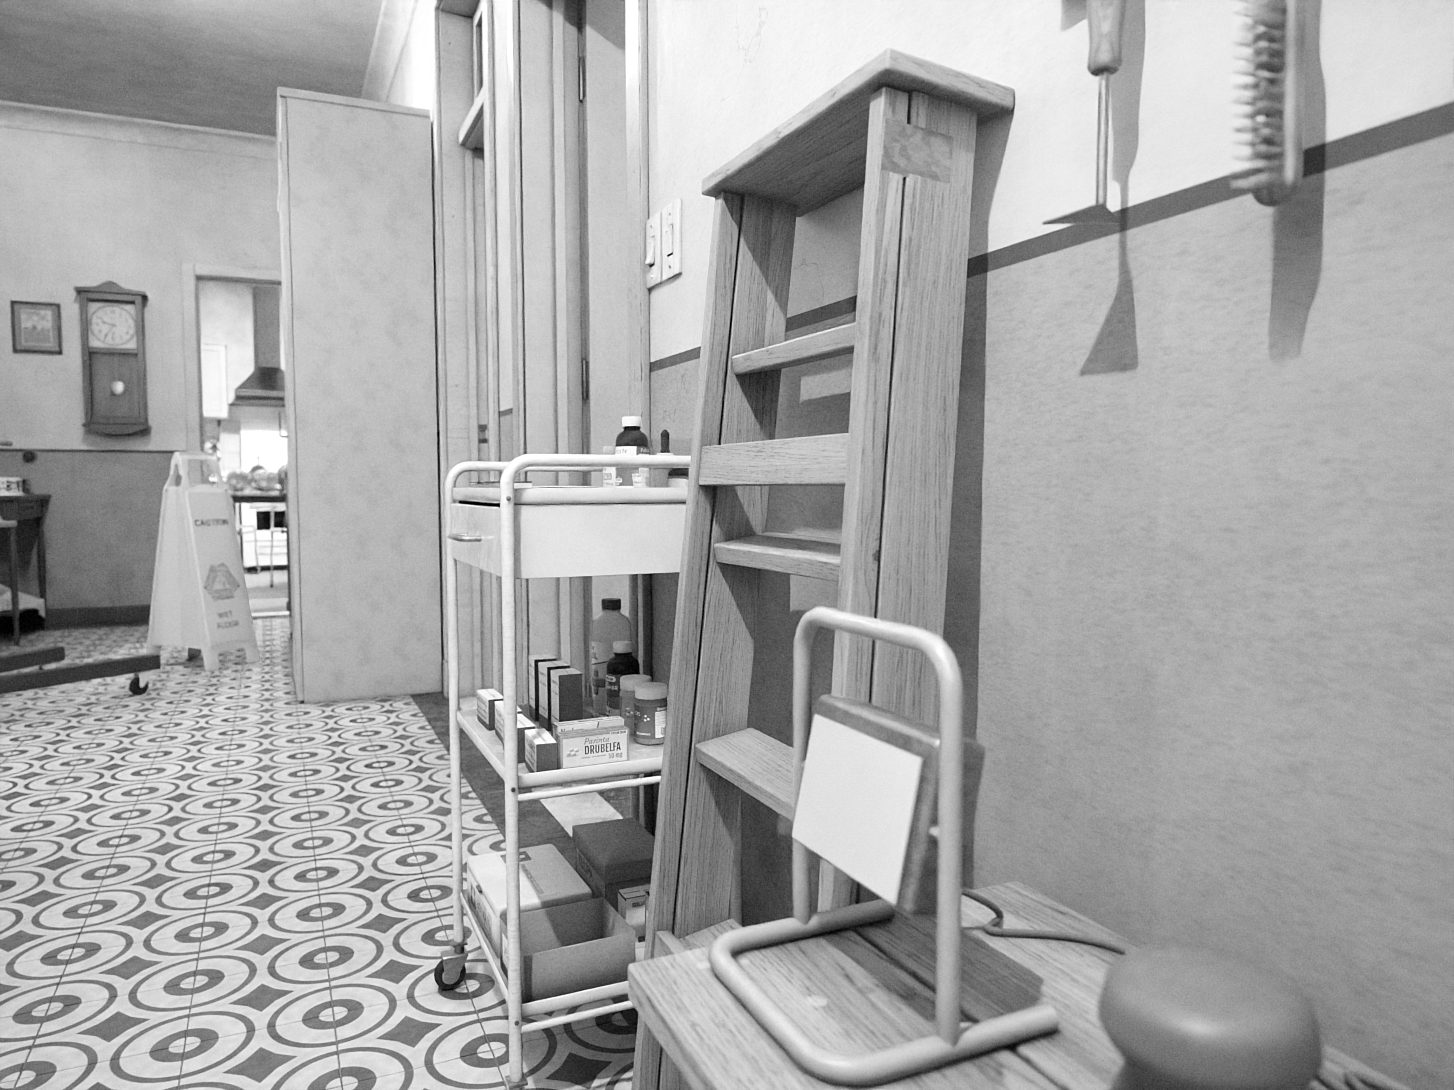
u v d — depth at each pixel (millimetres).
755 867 1395
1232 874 695
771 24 1282
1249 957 684
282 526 9908
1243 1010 394
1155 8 734
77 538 5747
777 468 976
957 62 943
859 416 838
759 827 1380
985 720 933
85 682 4081
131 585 5874
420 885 2002
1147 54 742
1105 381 788
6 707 3620
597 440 2596
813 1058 575
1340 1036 627
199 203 5909
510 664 1183
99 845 2228
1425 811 577
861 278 849
